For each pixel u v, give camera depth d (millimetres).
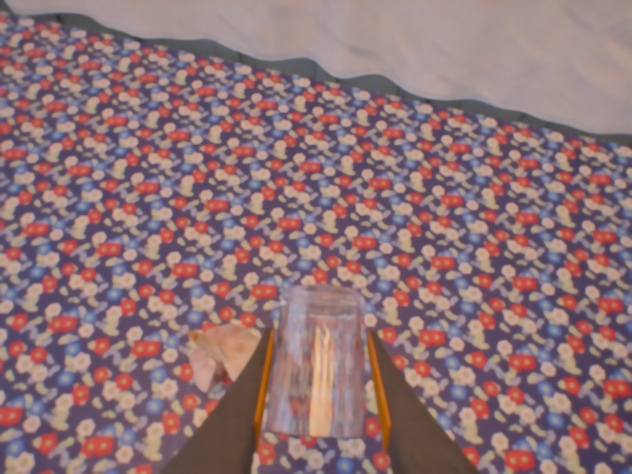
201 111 525
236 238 435
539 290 416
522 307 407
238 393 154
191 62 571
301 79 561
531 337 392
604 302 412
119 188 461
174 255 422
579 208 469
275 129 514
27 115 511
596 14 429
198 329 385
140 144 494
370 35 523
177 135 503
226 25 562
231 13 543
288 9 524
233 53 641
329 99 543
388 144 507
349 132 515
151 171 475
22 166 472
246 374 165
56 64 559
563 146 515
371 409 355
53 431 339
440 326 394
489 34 477
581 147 516
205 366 334
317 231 442
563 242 446
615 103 491
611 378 375
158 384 360
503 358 381
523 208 466
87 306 392
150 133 503
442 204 465
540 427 353
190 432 342
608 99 491
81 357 369
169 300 398
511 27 468
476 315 401
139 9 560
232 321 390
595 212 467
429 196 470
